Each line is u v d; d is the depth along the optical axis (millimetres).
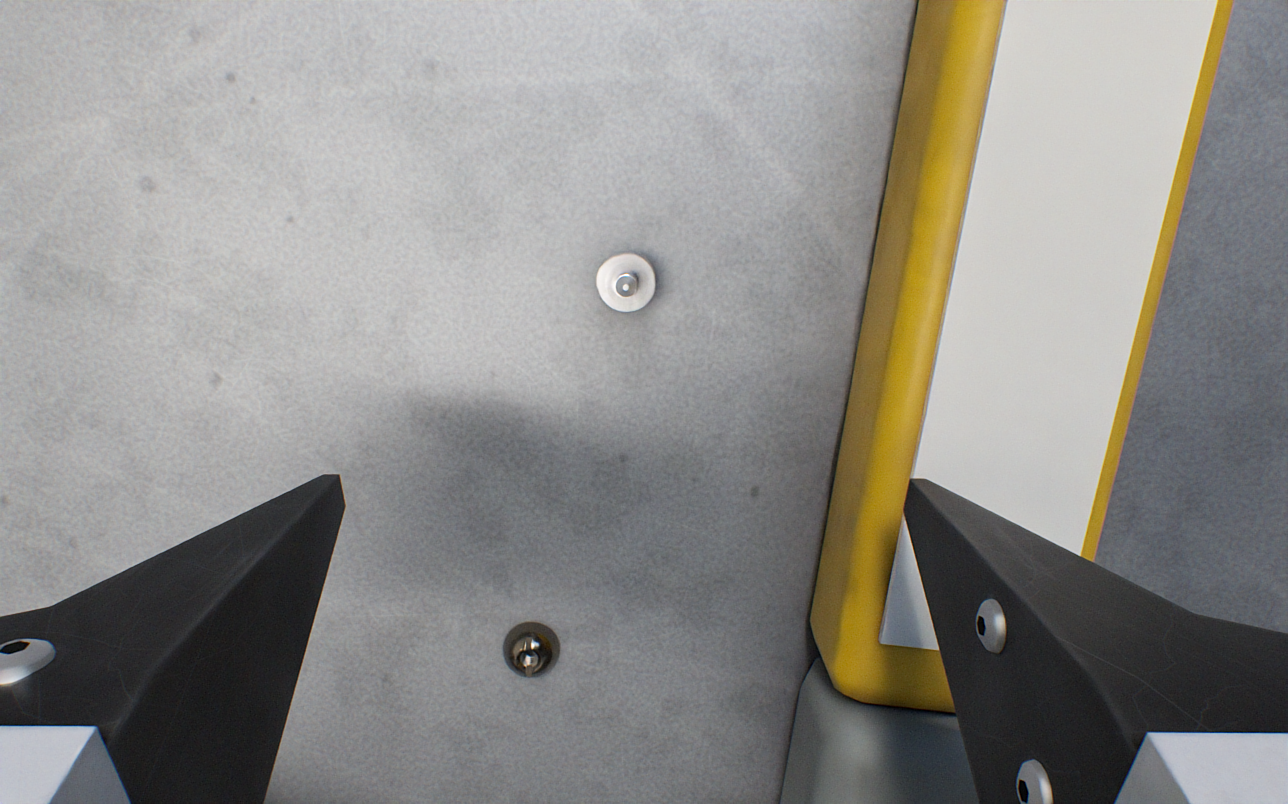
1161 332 171
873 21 159
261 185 166
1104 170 134
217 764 93
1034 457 145
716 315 171
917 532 129
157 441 178
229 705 96
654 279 160
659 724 192
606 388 175
